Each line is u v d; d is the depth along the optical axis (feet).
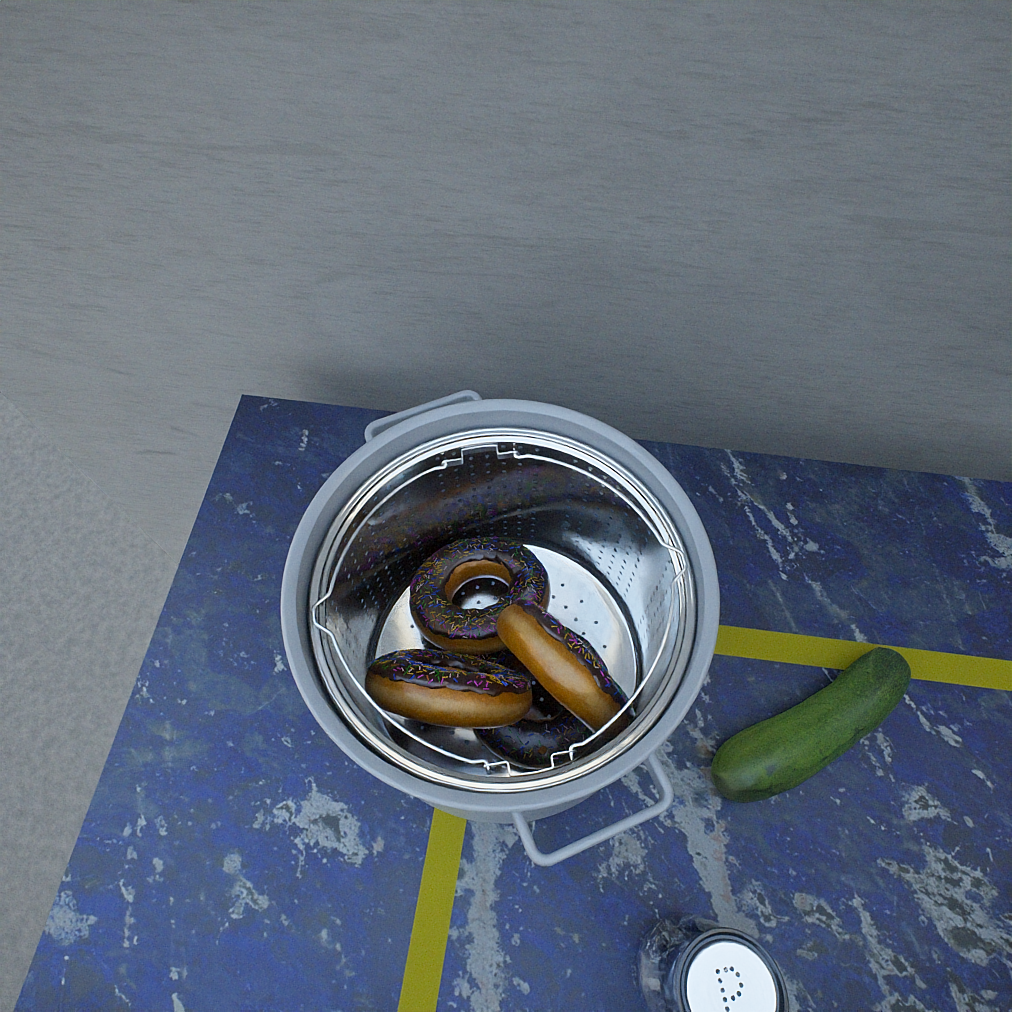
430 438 1.552
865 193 1.584
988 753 1.745
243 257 1.998
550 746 1.640
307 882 1.622
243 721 1.779
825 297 1.858
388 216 1.809
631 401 2.347
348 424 2.168
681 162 1.576
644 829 1.670
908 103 1.403
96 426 2.945
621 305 1.976
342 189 1.754
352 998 1.525
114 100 1.619
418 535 1.788
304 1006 1.519
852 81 1.380
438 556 1.841
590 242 1.800
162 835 1.665
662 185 1.632
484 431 1.546
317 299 2.110
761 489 2.069
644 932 1.578
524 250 1.849
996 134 1.434
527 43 1.395
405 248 1.895
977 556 1.976
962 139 1.451
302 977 1.542
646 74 1.419
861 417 2.267
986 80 1.348
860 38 1.312
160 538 3.957
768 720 1.683
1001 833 1.667
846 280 1.802
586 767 1.241
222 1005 1.520
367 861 1.641
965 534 2.005
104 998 1.525
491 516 1.945
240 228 1.906
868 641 1.869
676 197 1.655
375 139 1.622
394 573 1.823
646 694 1.585
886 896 1.609
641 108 1.480
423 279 1.985
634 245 1.790
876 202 1.600
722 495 2.060
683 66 1.396
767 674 1.831
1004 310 1.821
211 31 1.453
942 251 1.690
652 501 1.471
